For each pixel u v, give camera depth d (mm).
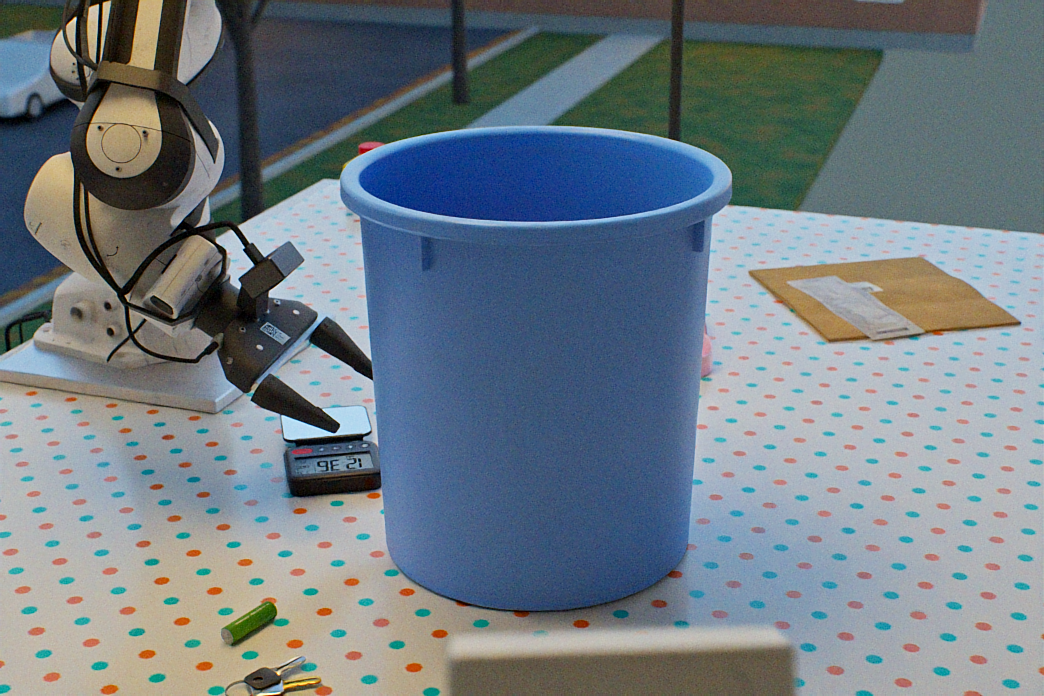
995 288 1949
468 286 1117
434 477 1200
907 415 1579
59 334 1729
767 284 1949
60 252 1347
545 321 1119
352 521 1365
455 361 1146
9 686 1126
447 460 1185
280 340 1355
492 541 1198
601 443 1169
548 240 1080
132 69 1245
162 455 1493
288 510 1385
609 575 1220
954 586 1257
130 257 1333
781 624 1203
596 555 1207
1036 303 1896
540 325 1120
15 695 1115
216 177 1377
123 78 1241
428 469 1201
